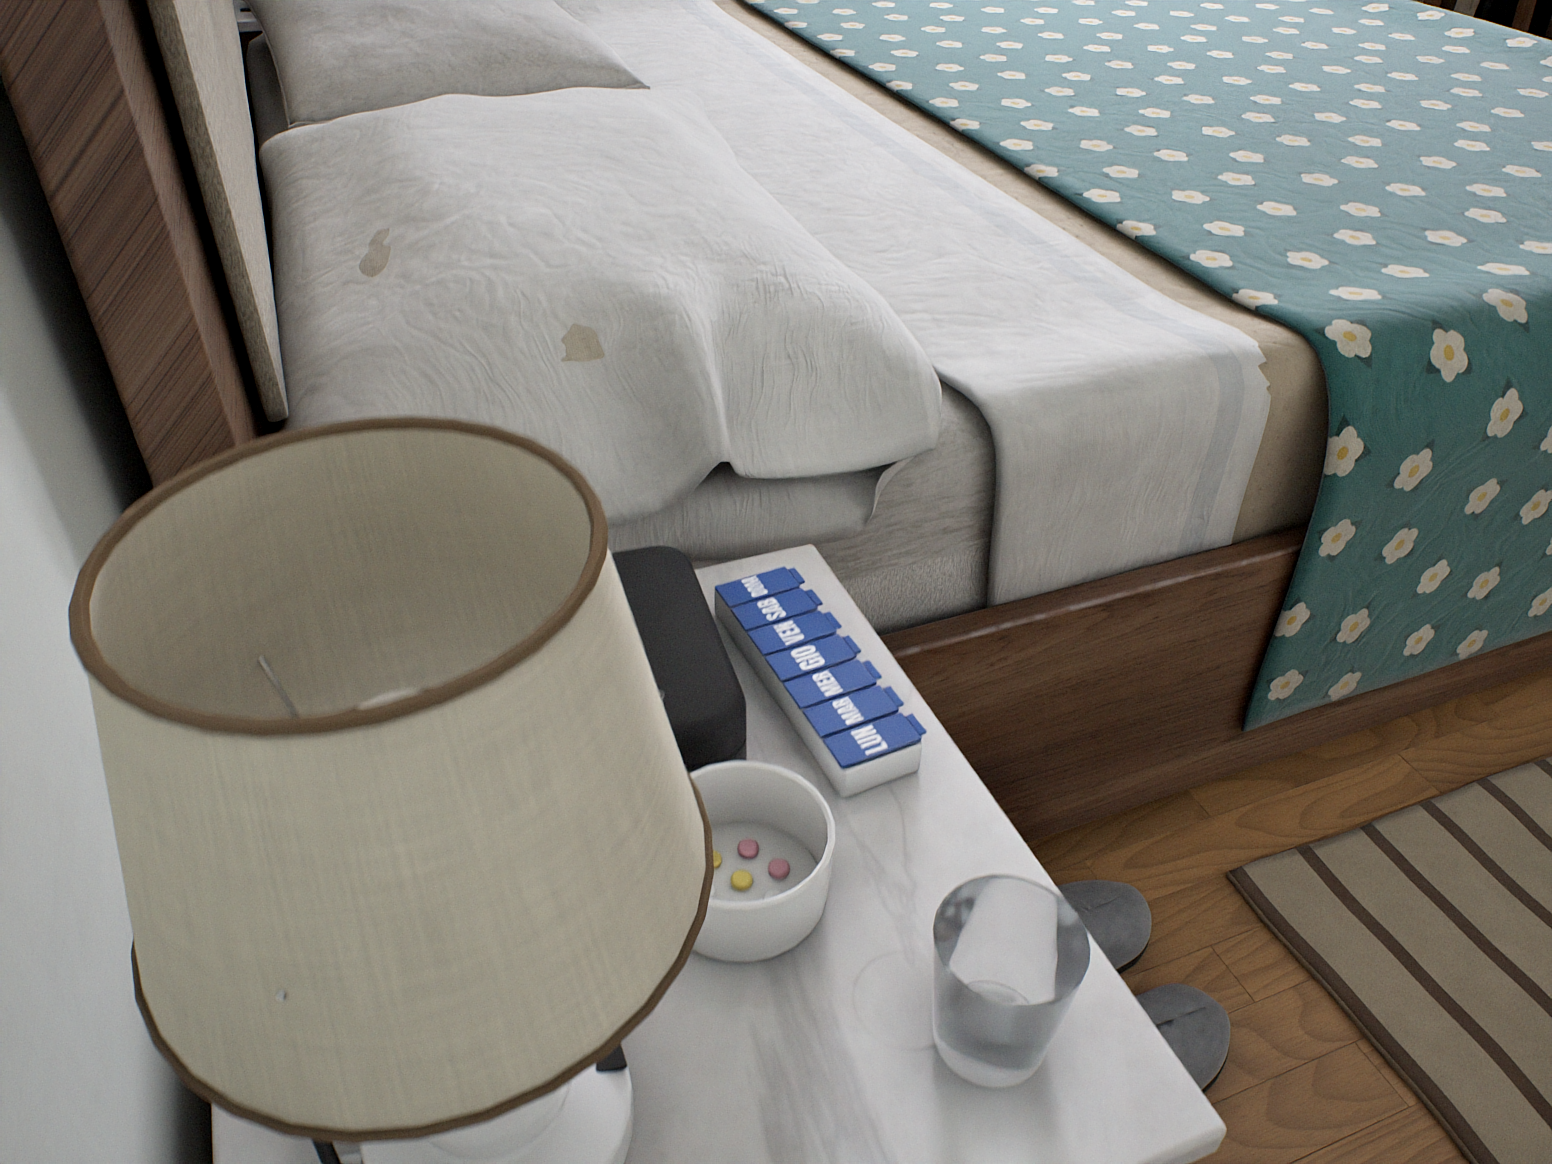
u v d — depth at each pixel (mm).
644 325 845
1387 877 1263
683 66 1748
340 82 1383
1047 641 1050
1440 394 1055
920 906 578
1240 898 1248
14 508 487
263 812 265
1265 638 1181
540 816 293
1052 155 1429
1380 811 1345
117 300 598
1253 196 1332
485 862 286
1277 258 1186
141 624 330
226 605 367
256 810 265
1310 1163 1025
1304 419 1058
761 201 1087
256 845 270
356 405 793
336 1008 293
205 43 769
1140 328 1053
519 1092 322
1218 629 1140
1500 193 1353
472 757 274
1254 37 1923
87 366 684
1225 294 1121
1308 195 1338
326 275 958
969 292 1124
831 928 568
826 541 895
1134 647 1105
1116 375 966
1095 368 970
